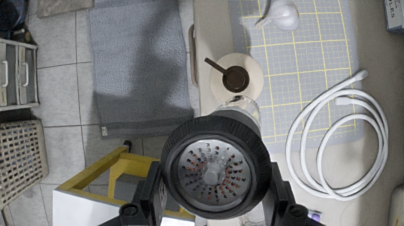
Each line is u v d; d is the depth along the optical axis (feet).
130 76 4.505
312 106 1.576
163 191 0.603
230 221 1.685
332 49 1.569
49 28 4.513
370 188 1.637
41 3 4.349
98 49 4.487
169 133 4.556
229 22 1.590
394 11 1.399
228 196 0.559
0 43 3.414
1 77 3.490
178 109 4.519
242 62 1.172
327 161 1.633
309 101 1.600
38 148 4.574
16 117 4.670
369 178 1.609
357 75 1.540
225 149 0.542
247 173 0.541
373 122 1.575
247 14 1.573
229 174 0.549
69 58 4.543
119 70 4.505
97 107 4.563
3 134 3.736
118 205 2.308
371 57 1.570
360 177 1.634
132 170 3.911
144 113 4.545
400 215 1.435
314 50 1.574
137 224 0.453
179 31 4.417
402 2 1.275
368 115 1.600
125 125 4.571
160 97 4.515
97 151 4.654
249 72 1.161
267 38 1.580
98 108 4.564
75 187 2.534
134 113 4.551
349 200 1.648
